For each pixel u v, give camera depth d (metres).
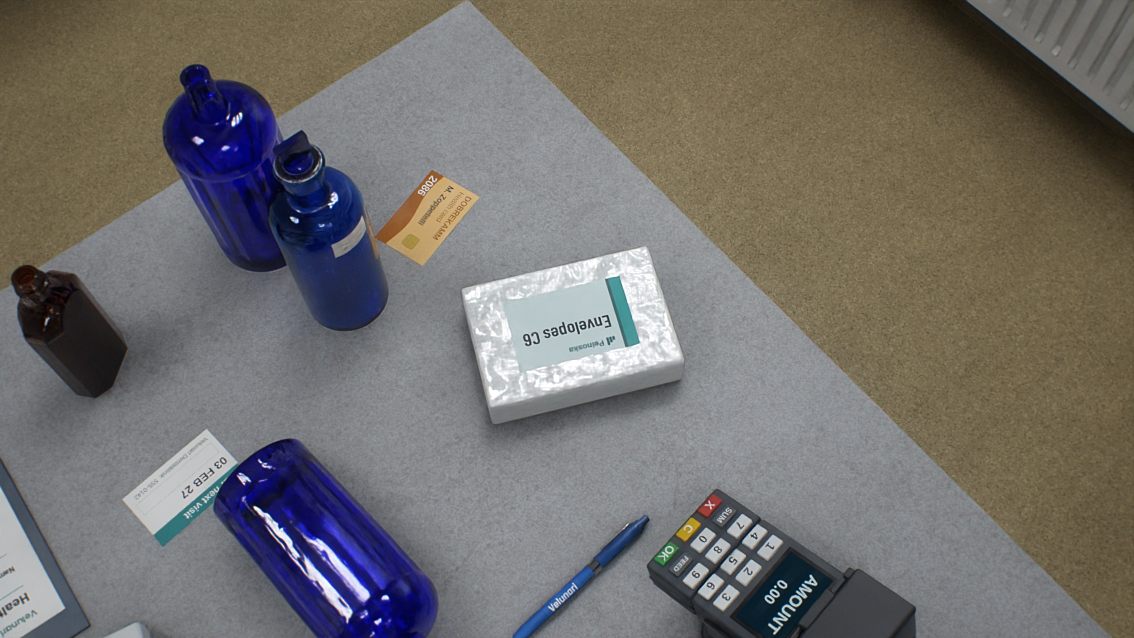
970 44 2.087
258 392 1.009
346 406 1.001
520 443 0.983
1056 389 1.794
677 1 2.144
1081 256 1.894
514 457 0.978
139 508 0.964
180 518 0.960
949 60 2.073
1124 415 1.773
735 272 1.051
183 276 1.060
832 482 0.963
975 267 1.889
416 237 1.072
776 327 1.026
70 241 1.945
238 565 0.942
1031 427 1.767
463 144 1.118
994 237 1.913
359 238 0.926
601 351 0.975
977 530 0.943
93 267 1.066
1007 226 1.922
